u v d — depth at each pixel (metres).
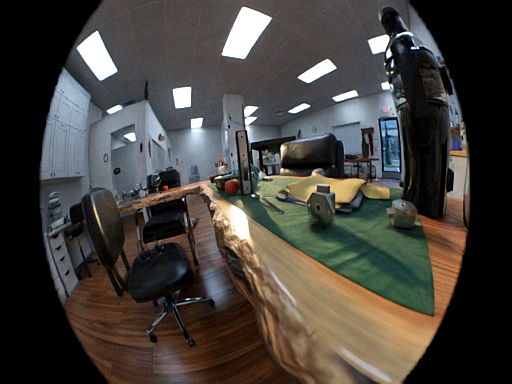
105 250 0.246
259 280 0.105
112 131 1.404
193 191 0.952
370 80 2.286
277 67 2.711
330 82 3.155
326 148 0.630
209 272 1.143
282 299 0.079
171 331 0.487
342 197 0.199
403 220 0.079
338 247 0.112
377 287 0.050
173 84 2.409
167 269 0.518
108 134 1.350
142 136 1.885
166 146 4.221
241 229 0.199
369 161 2.153
